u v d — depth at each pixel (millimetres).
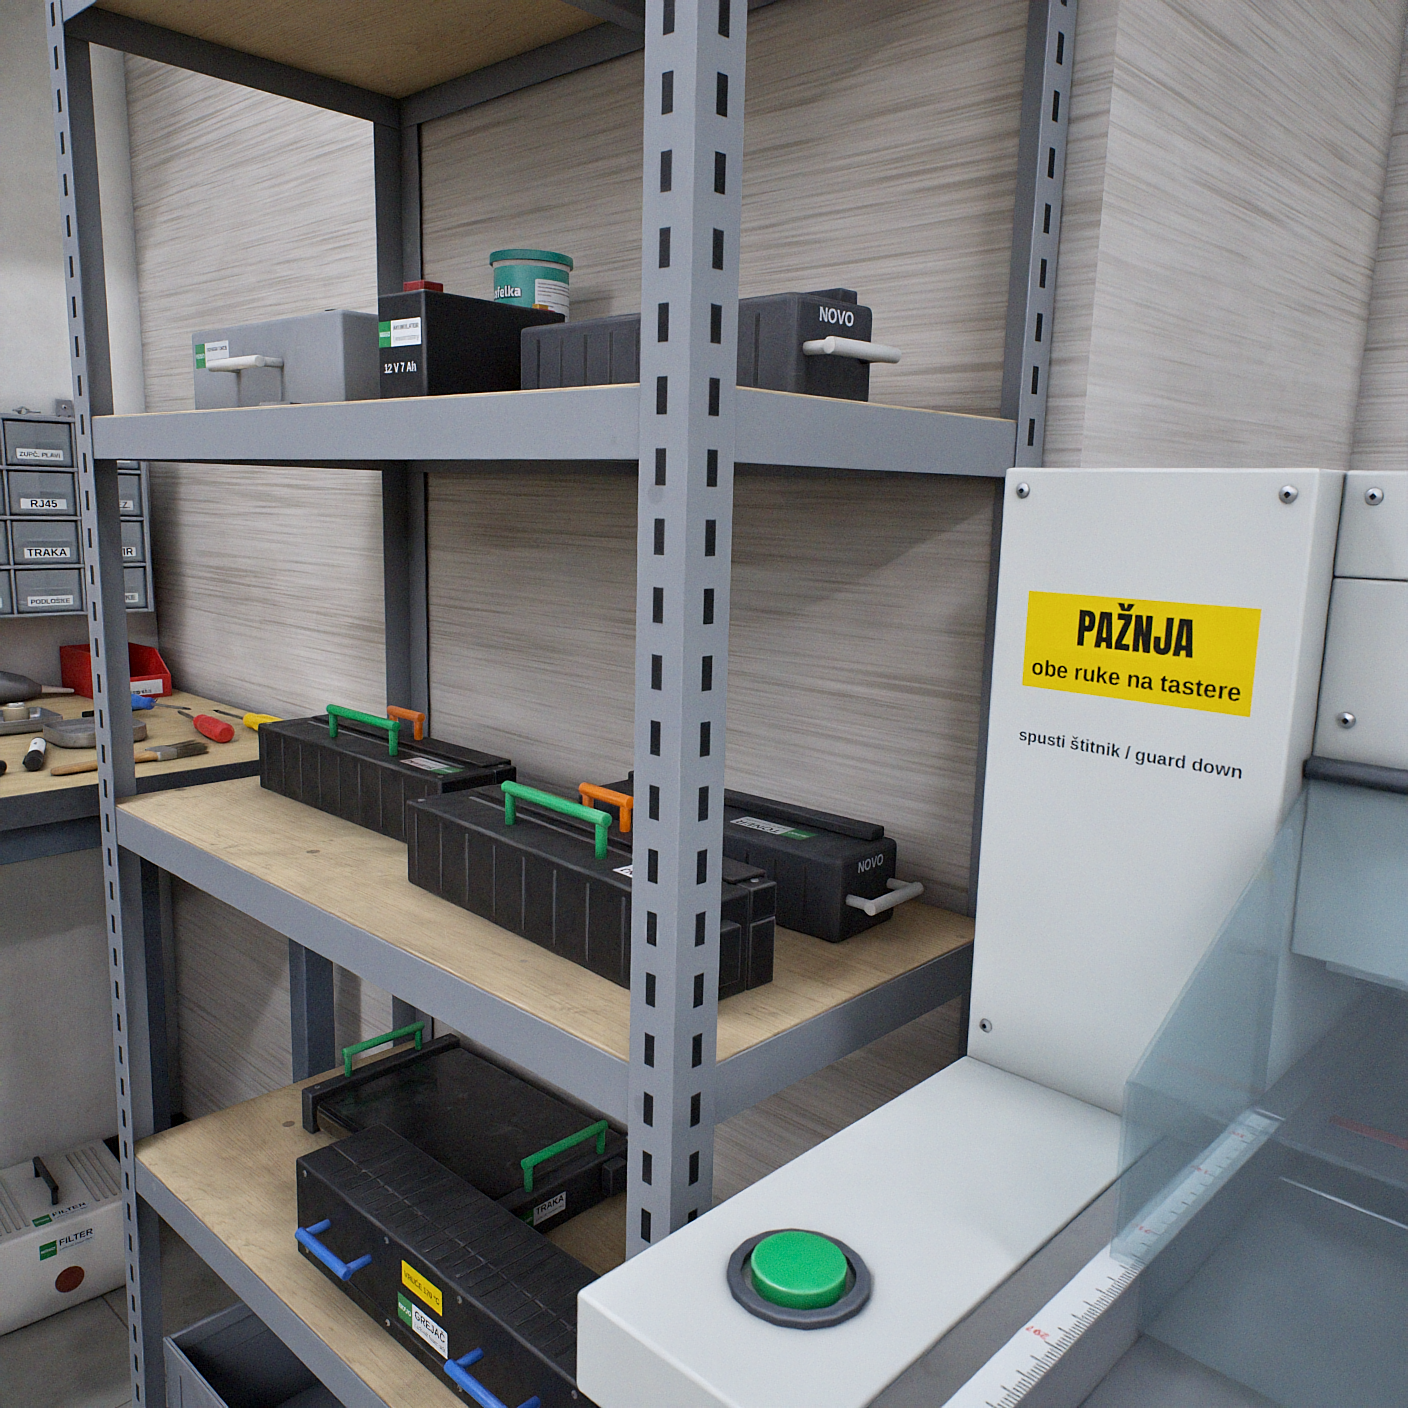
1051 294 890
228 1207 1247
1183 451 1029
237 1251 1176
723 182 628
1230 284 1052
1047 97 848
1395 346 1325
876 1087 1096
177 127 1848
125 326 2004
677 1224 718
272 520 1777
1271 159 1078
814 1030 800
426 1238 1041
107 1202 1853
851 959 897
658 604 663
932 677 1007
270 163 1669
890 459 775
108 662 1277
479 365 988
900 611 1022
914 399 991
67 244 1186
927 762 1020
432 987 872
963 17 926
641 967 705
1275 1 1036
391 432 833
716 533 661
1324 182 1182
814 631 1089
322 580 1694
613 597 1274
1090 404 895
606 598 1282
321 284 1611
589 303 1251
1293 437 1220
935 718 1009
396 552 1512
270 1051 1971
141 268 1992
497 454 753
